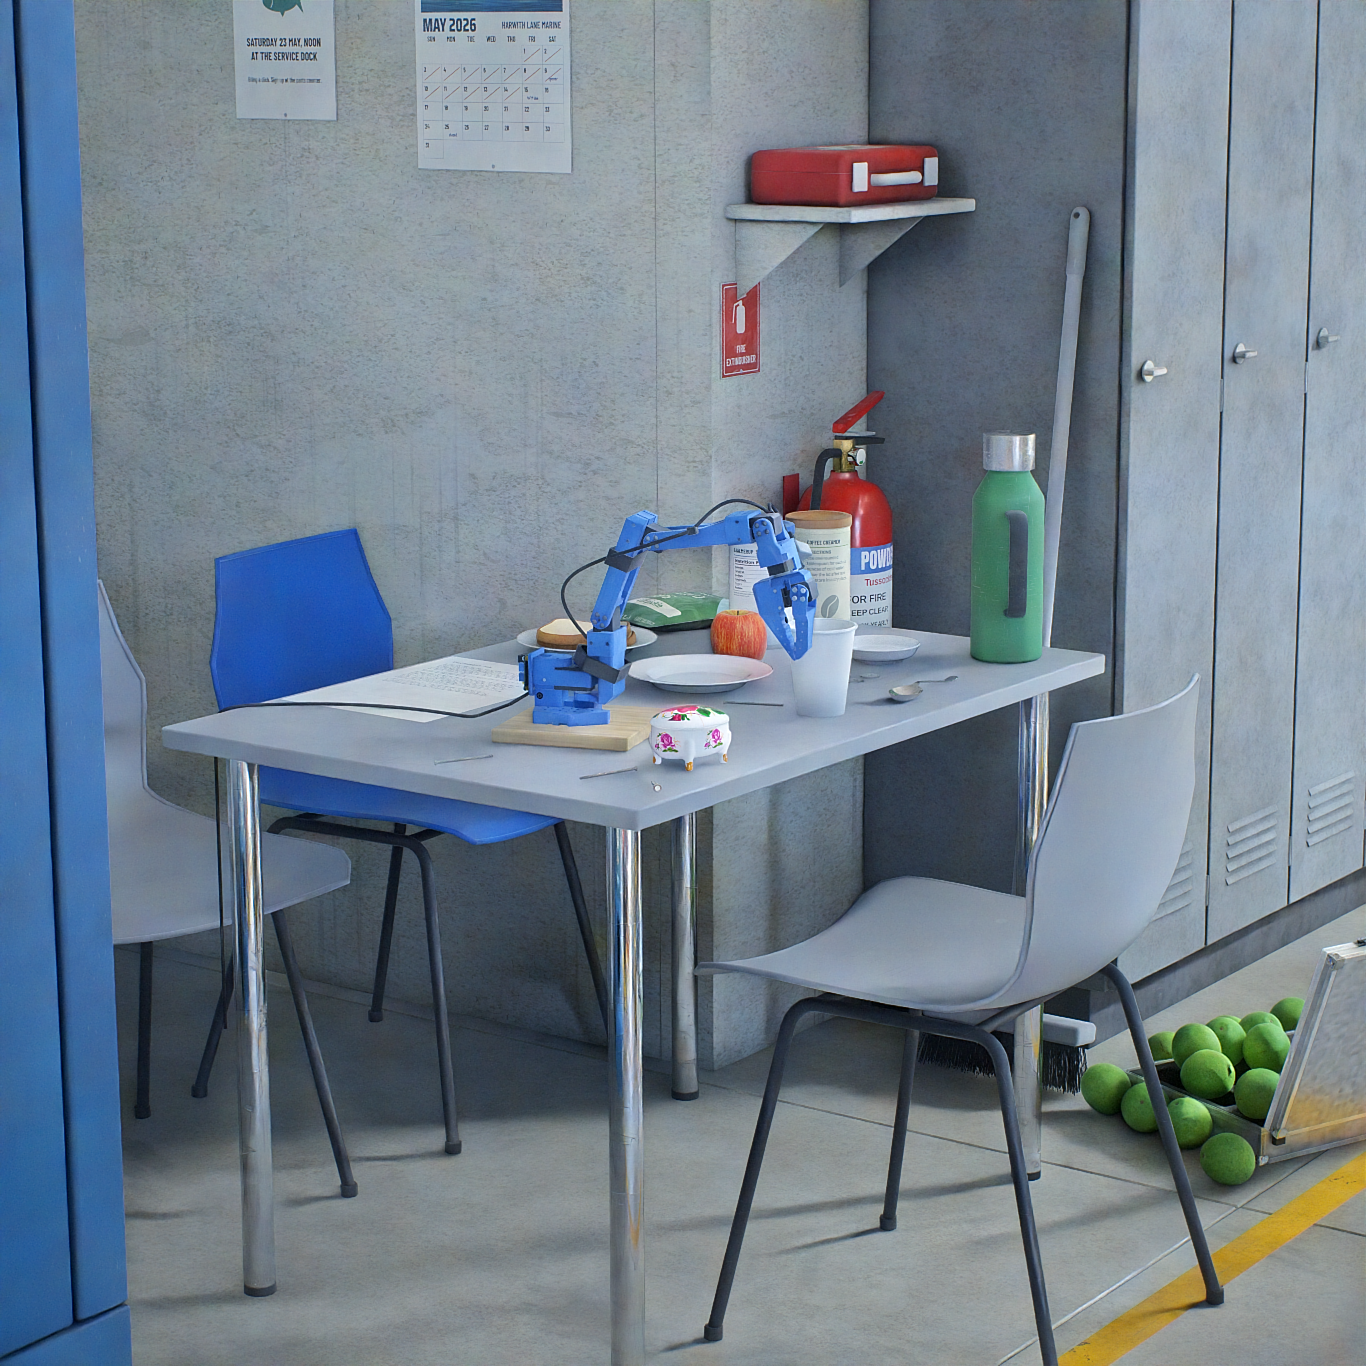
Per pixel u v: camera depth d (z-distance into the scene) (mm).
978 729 4987
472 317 4915
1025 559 4176
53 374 2400
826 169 4574
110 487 5443
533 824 4607
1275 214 5057
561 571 4895
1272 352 5104
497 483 4941
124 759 4512
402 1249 4187
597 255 4755
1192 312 4867
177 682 5426
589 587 4868
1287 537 5228
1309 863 5443
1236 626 5115
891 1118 4674
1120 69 4656
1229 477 5032
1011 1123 3659
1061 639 4873
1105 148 4691
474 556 4992
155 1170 4479
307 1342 3895
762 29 4673
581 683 3825
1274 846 5316
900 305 4943
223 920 4134
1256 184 4992
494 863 5073
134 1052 4990
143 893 4203
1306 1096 4419
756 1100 4755
